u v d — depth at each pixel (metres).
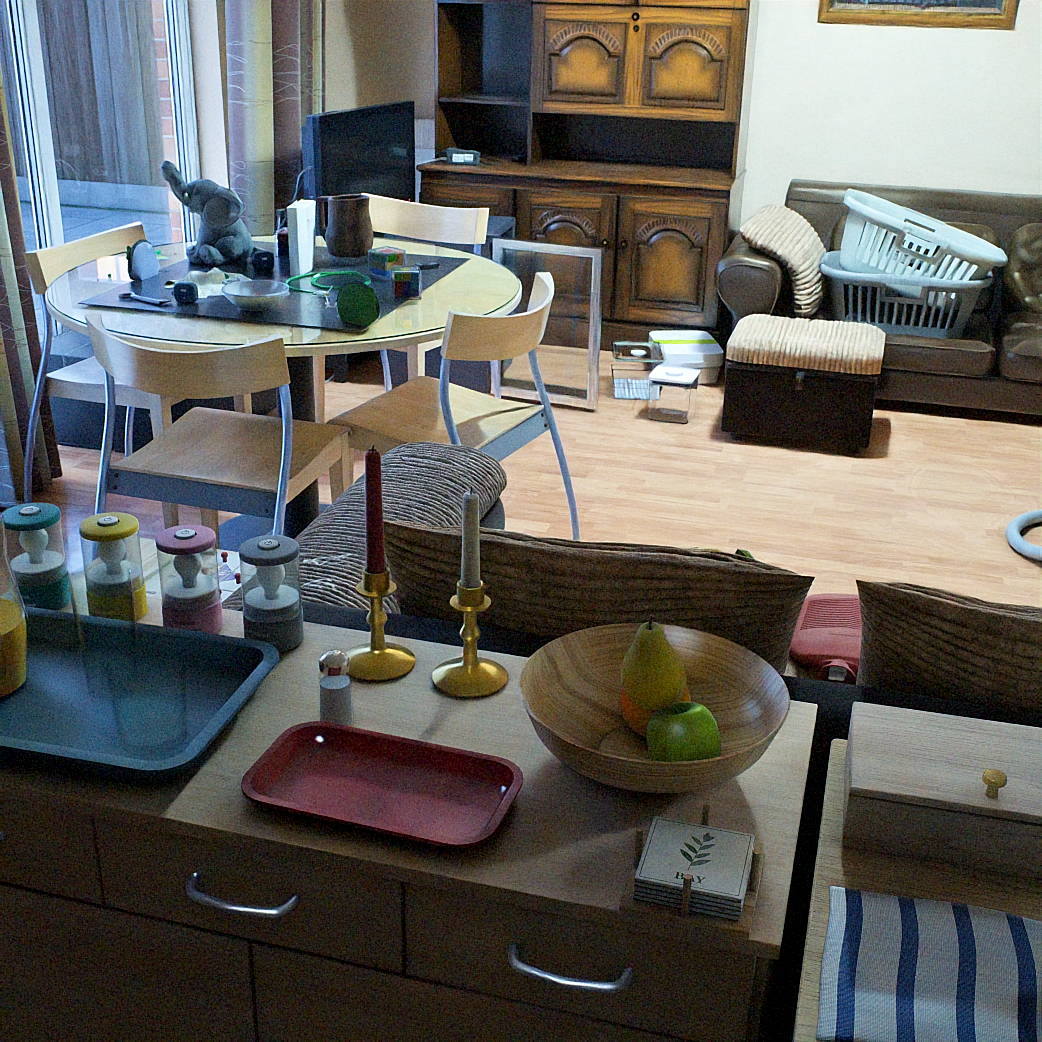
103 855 1.342
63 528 3.795
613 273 5.466
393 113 5.270
